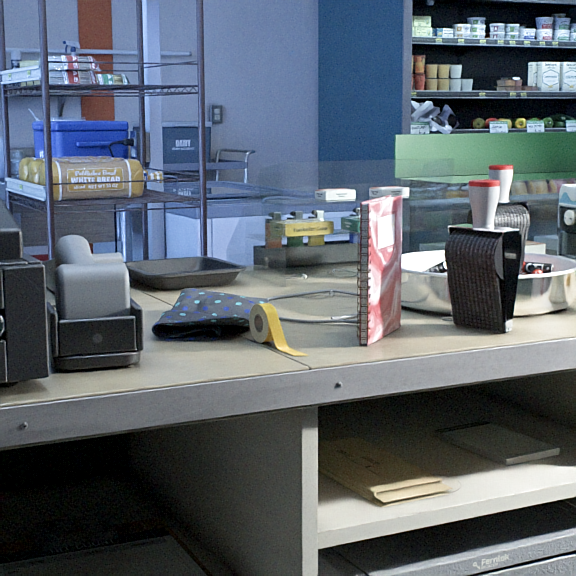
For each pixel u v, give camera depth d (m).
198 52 3.187
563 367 1.148
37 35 6.230
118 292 1.008
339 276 1.560
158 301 1.372
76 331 0.989
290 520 1.082
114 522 1.379
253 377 0.987
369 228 1.083
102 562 1.248
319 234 1.577
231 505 1.221
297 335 1.157
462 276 1.171
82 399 0.917
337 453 1.301
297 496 1.063
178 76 6.640
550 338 1.139
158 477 1.449
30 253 6.391
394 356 1.056
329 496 1.184
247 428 1.163
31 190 3.224
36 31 6.224
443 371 1.079
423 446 1.359
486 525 1.288
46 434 0.907
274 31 6.879
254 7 6.795
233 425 1.197
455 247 1.169
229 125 6.834
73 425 0.917
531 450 1.315
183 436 1.347
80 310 0.999
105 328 0.997
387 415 1.499
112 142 3.741
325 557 1.199
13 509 1.426
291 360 1.041
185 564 1.241
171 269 1.581
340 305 1.336
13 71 3.296
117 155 3.832
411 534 1.262
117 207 3.831
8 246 0.932
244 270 1.638
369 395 1.045
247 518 1.181
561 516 1.316
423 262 1.443
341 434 1.411
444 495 1.185
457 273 1.175
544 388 1.486
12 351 0.910
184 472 1.354
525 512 1.329
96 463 1.553
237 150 6.610
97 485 1.517
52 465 1.524
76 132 3.753
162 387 0.951
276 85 6.938
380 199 1.142
